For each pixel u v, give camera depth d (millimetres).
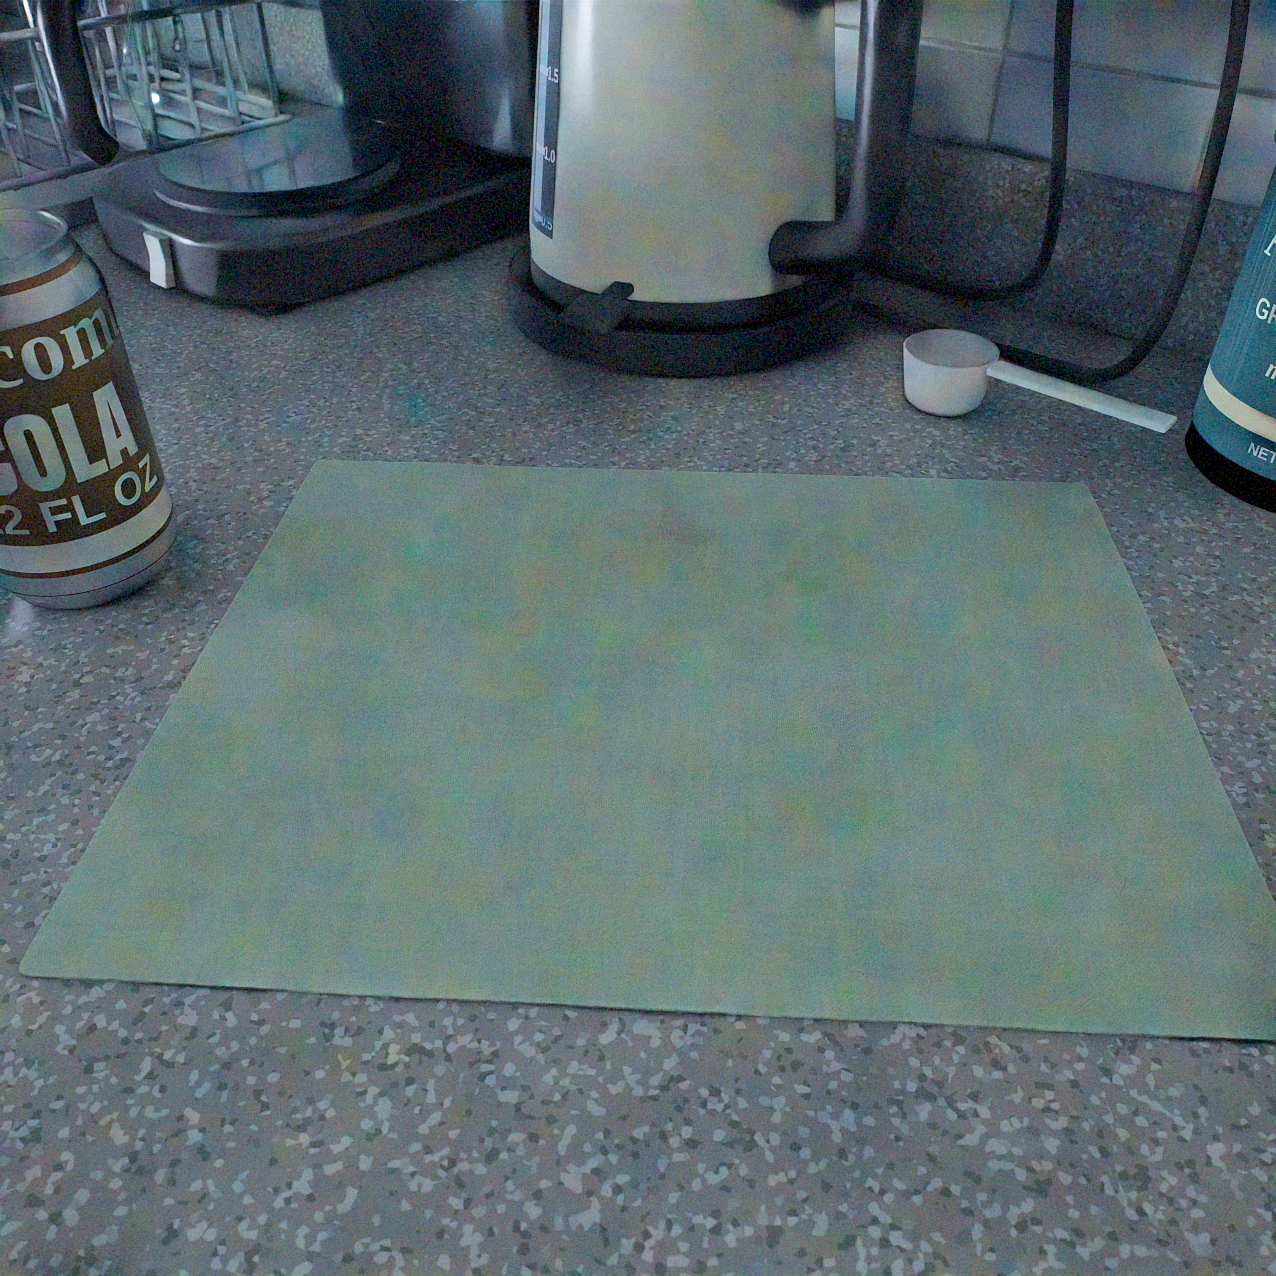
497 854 311
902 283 632
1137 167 559
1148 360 555
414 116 711
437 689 363
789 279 540
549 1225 235
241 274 584
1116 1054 265
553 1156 247
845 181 639
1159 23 524
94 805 327
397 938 289
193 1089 259
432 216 629
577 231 528
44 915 297
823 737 347
